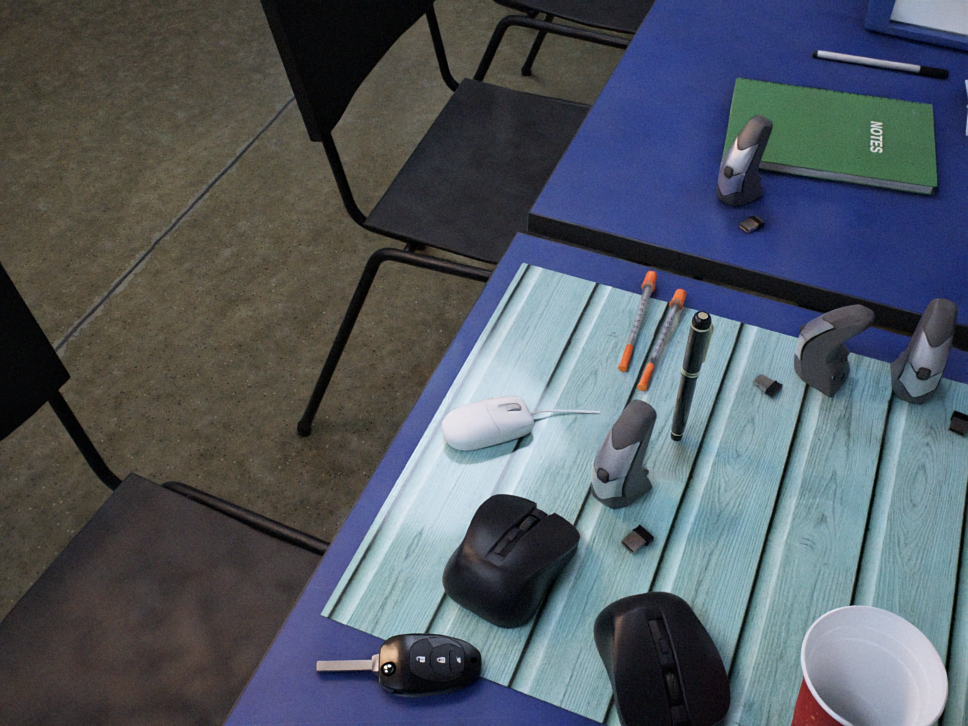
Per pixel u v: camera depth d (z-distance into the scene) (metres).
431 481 0.821
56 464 1.767
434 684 0.698
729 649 0.726
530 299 0.960
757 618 0.742
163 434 1.811
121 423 1.828
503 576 0.722
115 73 2.573
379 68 2.592
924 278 0.982
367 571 0.767
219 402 1.861
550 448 0.844
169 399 1.865
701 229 1.029
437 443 0.847
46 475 1.752
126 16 2.756
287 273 2.088
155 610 1.086
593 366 0.904
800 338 0.872
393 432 1.816
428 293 2.051
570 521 0.797
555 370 0.901
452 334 1.976
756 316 0.947
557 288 0.970
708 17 1.301
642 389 0.883
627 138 1.130
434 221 1.505
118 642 1.061
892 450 0.844
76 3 2.800
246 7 2.789
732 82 1.204
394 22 1.573
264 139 2.391
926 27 1.277
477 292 2.053
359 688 0.707
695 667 0.684
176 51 2.641
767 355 0.914
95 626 1.071
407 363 1.926
